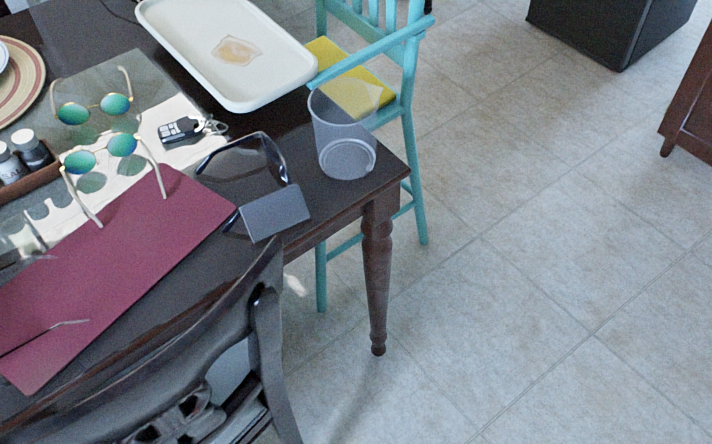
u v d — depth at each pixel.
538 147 2.191
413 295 1.849
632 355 1.730
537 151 2.180
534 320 1.795
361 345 1.756
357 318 1.806
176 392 0.837
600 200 2.048
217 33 1.288
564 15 2.428
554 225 1.992
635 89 2.354
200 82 1.204
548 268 1.897
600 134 2.222
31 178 1.099
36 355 0.928
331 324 1.796
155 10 1.335
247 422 1.172
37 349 0.933
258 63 1.231
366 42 2.547
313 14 2.662
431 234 1.978
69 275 1.008
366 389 1.681
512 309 1.817
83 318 0.962
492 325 1.787
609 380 1.688
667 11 2.339
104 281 1.000
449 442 1.597
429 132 2.243
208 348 0.810
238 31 1.291
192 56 1.246
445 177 2.117
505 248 1.943
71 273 1.010
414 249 1.945
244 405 1.097
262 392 1.160
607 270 1.891
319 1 1.586
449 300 1.837
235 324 0.838
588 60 2.456
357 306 1.830
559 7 2.426
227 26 1.301
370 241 1.312
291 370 1.716
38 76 1.289
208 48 1.260
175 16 1.322
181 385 0.831
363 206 1.198
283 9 2.685
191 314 0.993
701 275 1.877
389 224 1.275
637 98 2.326
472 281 1.874
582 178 2.105
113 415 0.754
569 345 1.749
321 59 1.584
